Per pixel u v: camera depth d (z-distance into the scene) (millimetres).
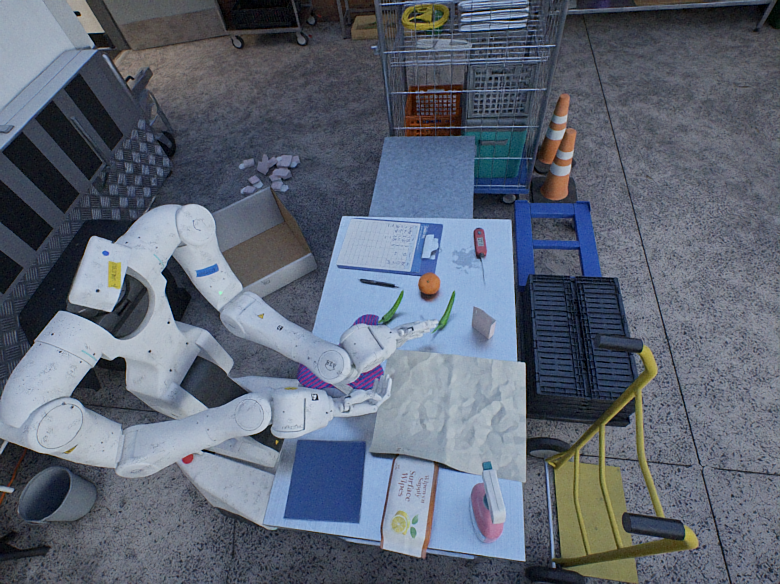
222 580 1729
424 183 2030
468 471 1023
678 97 3165
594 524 1699
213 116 3672
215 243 1024
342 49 4101
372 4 4283
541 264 2444
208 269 1017
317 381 1197
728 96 3112
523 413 1091
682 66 3377
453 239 1442
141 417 2167
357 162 3125
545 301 1890
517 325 2240
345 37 4199
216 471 1603
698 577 1577
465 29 2106
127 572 1780
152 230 889
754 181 2629
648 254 2406
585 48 3669
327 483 1036
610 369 1686
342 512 994
